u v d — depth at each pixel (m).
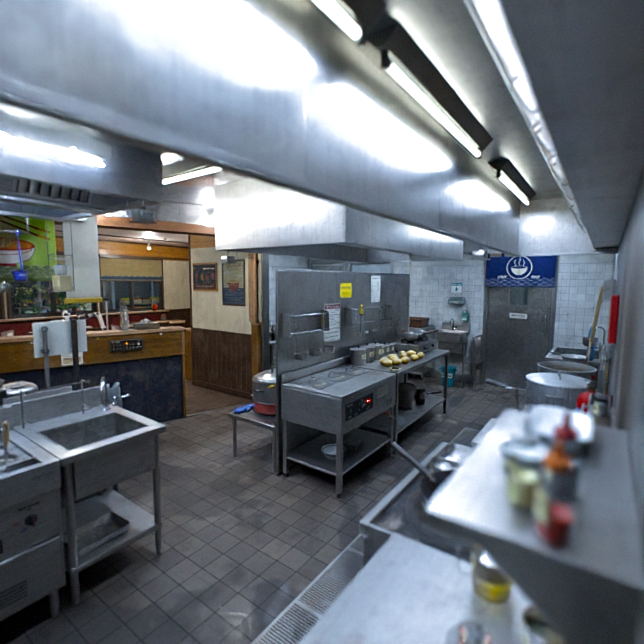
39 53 0.635
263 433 4.236
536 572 0.576
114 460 2.082
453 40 1.334
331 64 1.270
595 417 1.579
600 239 2.902
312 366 3.549
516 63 0.969
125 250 8.767
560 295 5.612
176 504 2.884
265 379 3.521
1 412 2.164
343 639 0.932
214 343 5.796
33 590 1.800
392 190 1.675
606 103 0.705
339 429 2.917
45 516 1.836
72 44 0.672
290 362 3.346
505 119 1.977
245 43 0.978
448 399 5.508
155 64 0.794
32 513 1.792
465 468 0.740
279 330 3.206
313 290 3.543
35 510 1.801
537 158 2.594
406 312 5.231
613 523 0.574
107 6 0.714
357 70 1.396
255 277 5.072
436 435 4.215
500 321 6.169
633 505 0.621
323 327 3.539
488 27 0.970
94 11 0.697
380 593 1.070
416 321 6.463
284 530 2.593
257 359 5.203
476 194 2.697
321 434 3.793
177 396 4.635
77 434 2.349
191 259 5.968
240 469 3.425
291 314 3.316
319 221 2.800
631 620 0.512
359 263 7.557
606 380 3.106
